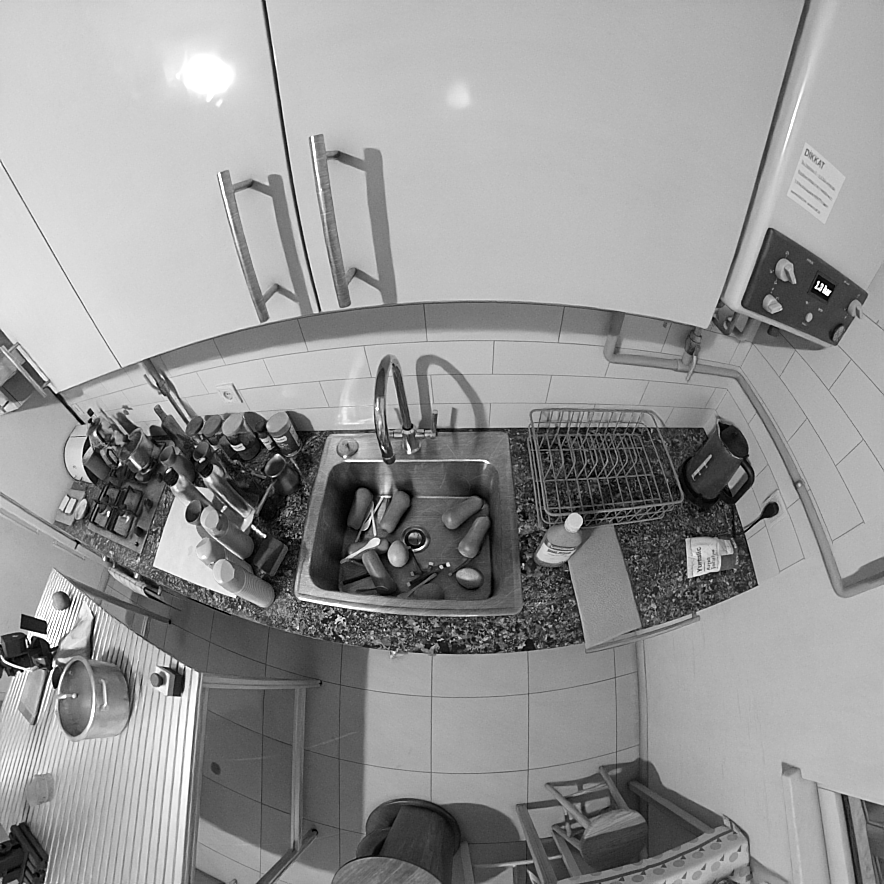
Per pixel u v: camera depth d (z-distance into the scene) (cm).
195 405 85.7
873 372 22.8
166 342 30.7
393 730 101.1
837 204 12.1
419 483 96.4
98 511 68.5
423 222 24.2
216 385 79.6
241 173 16.9
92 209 12.4
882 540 19.6
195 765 28.6
